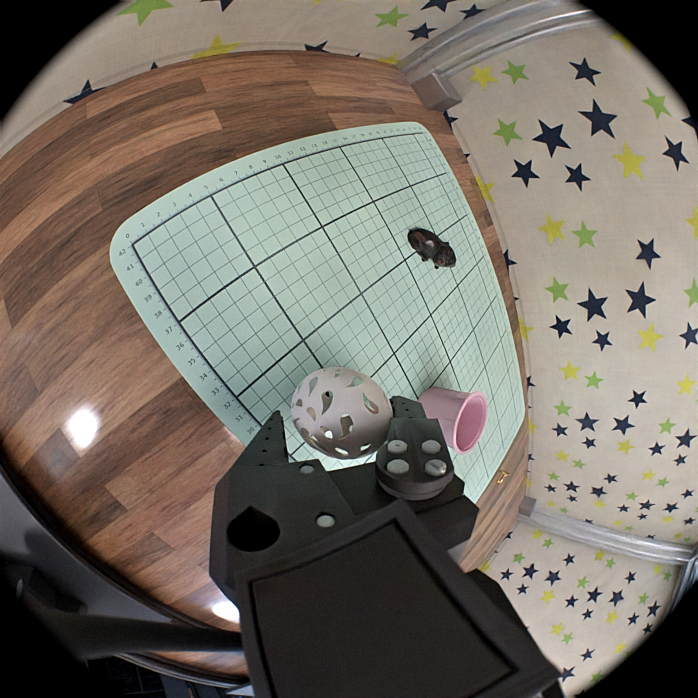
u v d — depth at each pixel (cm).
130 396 10.3
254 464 7.9
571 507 37.5
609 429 25.6
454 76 17.4
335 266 16.1
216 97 10.2
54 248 6.7
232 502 5.3
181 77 8.2
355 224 16.7
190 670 7.8
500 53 11.3
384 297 18.4
